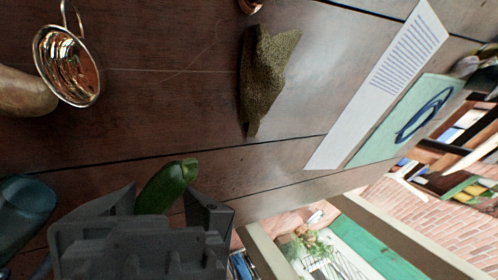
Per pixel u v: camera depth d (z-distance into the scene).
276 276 0.956
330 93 0.375
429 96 0.543
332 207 3.617
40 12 0.161
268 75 0.255
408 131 0.665
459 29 0.398
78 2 0.166
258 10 0.225
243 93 0.282
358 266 3.694
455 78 0.530
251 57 0.244
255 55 0.234
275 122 0.370
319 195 0.768
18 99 0.162
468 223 2.470
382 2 0.284
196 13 0.204
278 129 0.388
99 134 0.252
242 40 0.241
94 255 0.053
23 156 0.233
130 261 0.053
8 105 0.159
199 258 0.065
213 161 0.377
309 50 0.290
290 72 0.304
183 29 0.209
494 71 0.513
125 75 0.217
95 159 0.274
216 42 0.231
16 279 0.386
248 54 0.242
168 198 0.126
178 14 0.199
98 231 0.064
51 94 0.184
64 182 0.280
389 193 3.279
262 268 1.083
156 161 0.321
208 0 0.200
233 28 0.228
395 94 0.470
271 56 0.264
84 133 0.243
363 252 3.825
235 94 0.292
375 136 0.585
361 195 3.733
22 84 0.162
